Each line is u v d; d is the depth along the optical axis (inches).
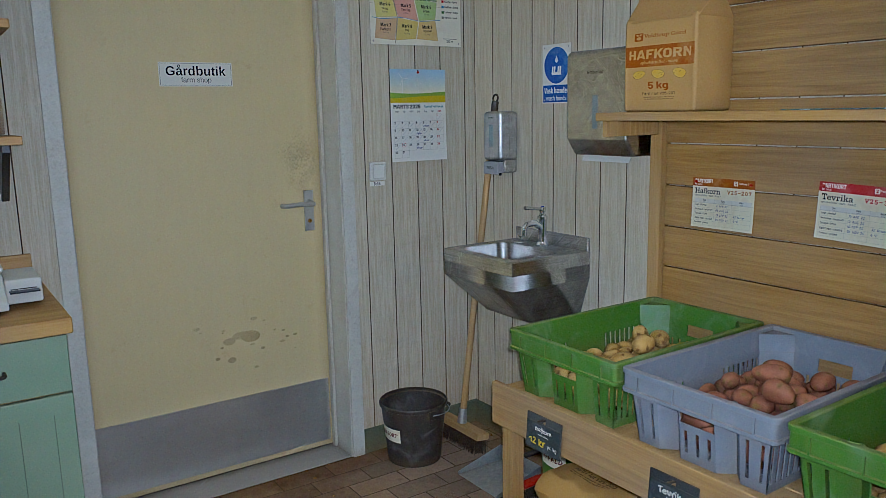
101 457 106.86
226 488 113.04
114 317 105.36
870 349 74.25
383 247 121.09
